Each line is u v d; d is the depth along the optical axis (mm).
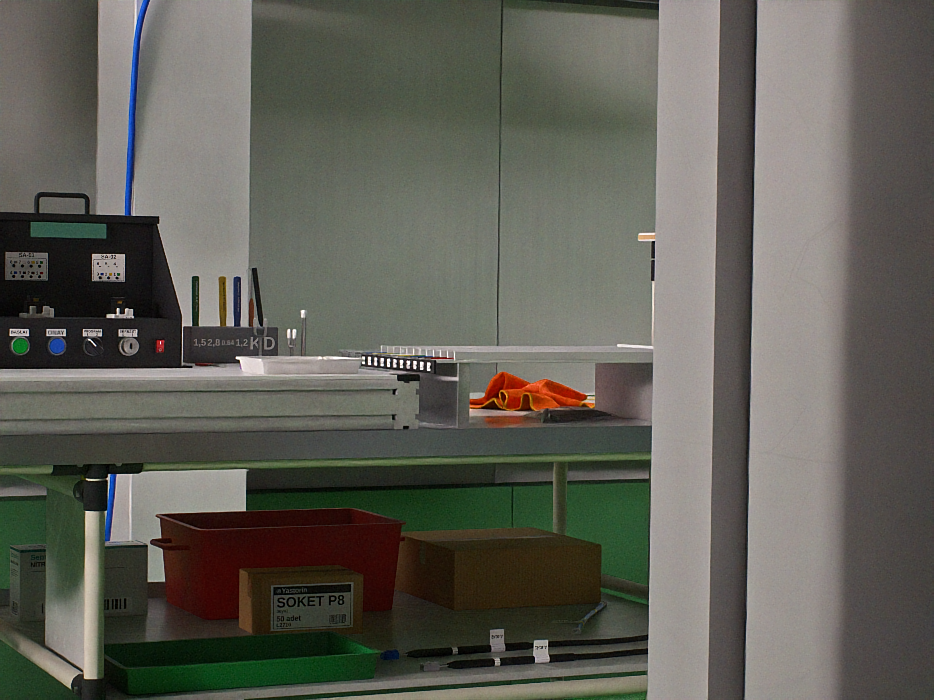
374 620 3735
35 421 2903
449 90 6151
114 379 2944
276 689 3090
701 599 248
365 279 6060
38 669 5579
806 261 228
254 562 3735
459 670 3259
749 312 249
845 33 224
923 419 229
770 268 235
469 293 6198
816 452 227
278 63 5931
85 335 3196
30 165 5650
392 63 6074
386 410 3113
